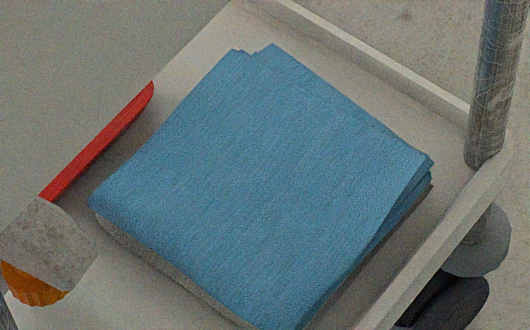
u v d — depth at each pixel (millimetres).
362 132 859
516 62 782
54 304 654
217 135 864
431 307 992
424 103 899
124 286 842
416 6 1230
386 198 827
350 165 846
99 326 680
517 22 745
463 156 883
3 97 349
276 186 841
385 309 809
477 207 859
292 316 792
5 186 374
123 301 837
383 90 914
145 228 827
